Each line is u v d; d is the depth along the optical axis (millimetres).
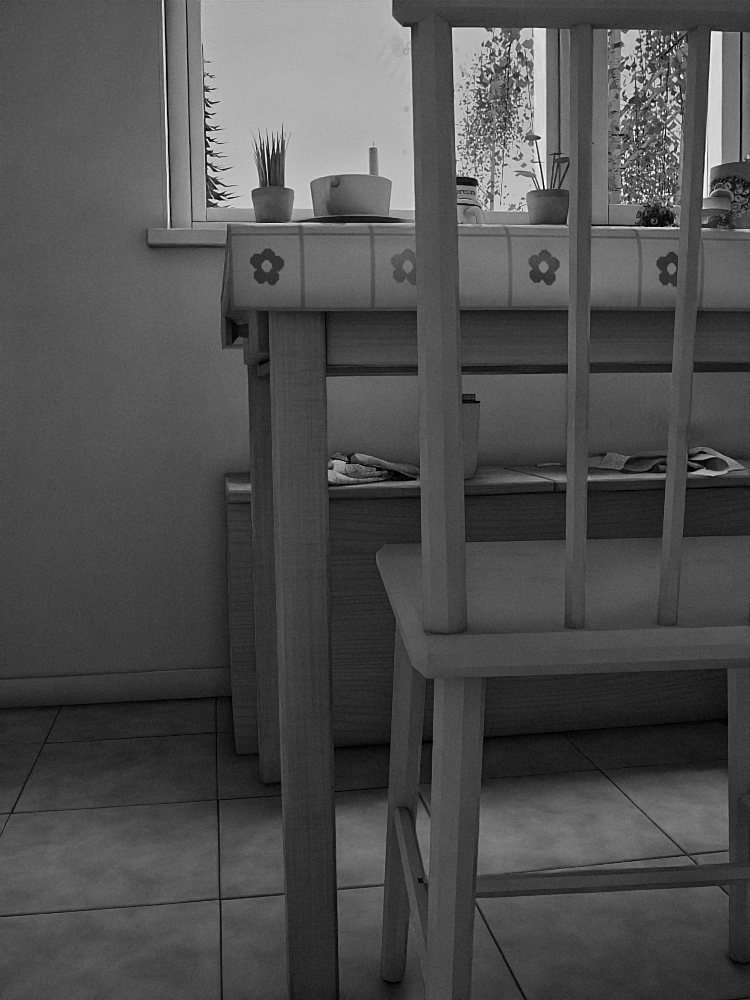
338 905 1166
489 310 917
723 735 1710
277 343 879
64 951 1070
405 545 969
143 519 1927
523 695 1726
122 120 1842
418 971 1027
